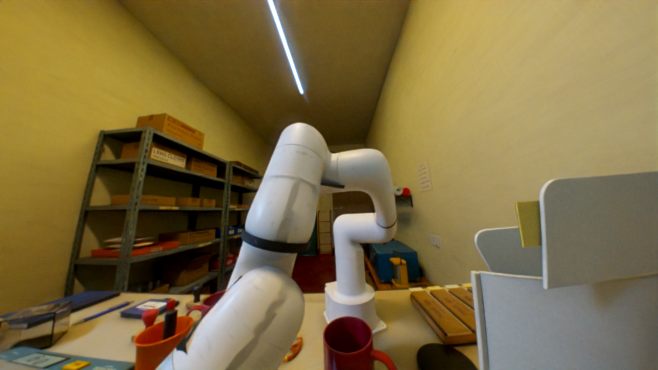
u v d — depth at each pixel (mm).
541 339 80
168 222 1637
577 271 72
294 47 1804
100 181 1151
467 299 414
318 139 235
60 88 967
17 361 223
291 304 132
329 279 2512
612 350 69
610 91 377
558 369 76
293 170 189
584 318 74
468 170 900
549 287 71
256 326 112
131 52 1373
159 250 1202
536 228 78
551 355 78
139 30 1435
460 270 996
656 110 308
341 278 392
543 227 76
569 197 76
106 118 1201
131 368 245
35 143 864
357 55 1941
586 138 432
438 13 1047
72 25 1014
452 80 977
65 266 946
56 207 933
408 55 1538
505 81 658
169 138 1298
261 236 147
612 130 380
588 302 75
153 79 1557
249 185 2597
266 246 143
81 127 1063
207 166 1765
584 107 431
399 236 2108
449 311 373
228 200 1964
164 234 1454
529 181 593
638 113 335
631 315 68
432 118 1221
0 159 744
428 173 1320
